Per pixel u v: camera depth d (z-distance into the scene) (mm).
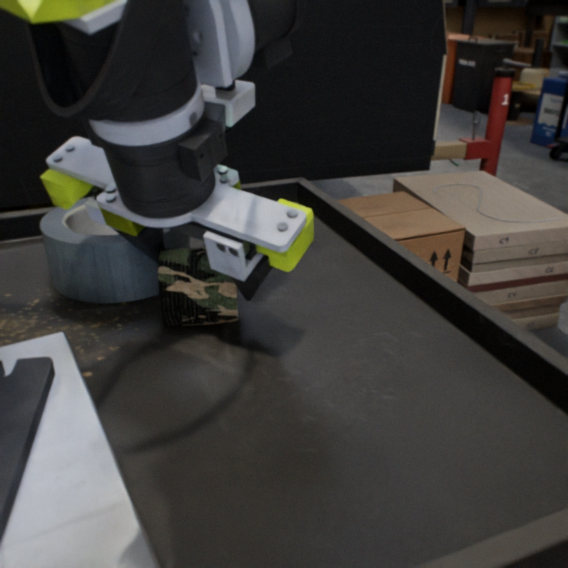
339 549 245
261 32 285
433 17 1619
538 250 1339
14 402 290
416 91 1703
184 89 264
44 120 1458
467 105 4841
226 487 275
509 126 4374
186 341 386
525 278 1374
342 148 1717
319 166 1722
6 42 1361
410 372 356
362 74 1634
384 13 1576
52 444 276
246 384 345
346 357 370
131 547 226
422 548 246
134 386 343
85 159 346
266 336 392
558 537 223
